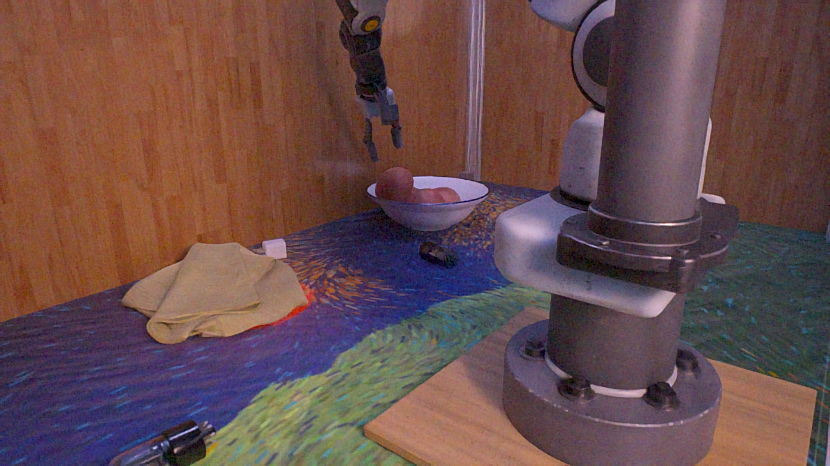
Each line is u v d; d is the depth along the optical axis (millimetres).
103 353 576
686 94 264
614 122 285
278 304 668
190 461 405
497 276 780
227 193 856
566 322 417
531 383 421
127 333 619
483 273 791
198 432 410
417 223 953
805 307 680
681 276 268
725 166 1044
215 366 552
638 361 397
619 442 379
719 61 1009
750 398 477
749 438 427
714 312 667
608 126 290
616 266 287
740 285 747
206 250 754
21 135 628
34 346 590
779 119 973
